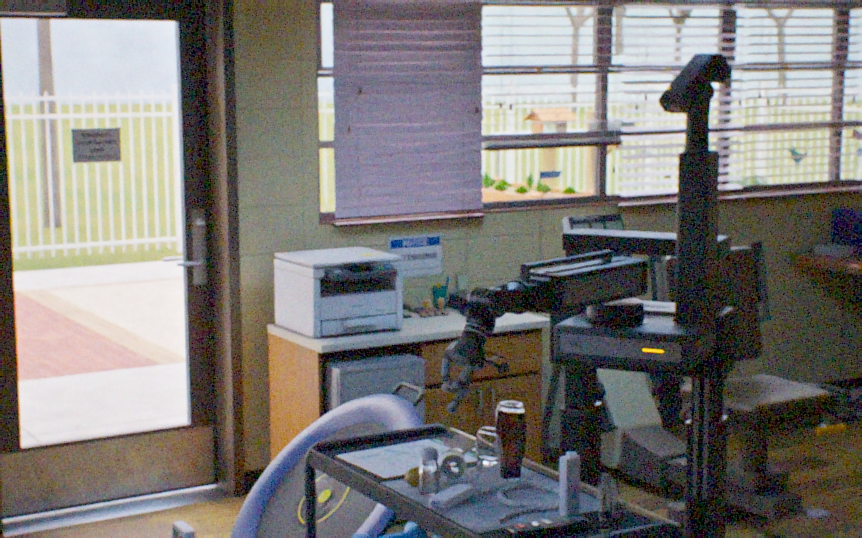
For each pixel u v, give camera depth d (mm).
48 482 5977
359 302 5829
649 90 7039
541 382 6252
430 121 6431
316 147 6215
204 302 6214
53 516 5972
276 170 6136
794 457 6816
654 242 3812
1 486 5884
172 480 6247
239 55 5988
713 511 3845
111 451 6094
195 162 6113
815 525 5845
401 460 3400
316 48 6185
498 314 3312
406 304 6223
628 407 6420
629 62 6962
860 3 7718
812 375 7857
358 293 5846
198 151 6113
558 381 6340
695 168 3619
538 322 6150
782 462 6733
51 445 5964
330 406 5709
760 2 7380
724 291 3842
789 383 5817
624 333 3590
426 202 6487
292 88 6125
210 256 6201
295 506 4399
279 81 6091
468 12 6468
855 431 7286
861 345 8010
